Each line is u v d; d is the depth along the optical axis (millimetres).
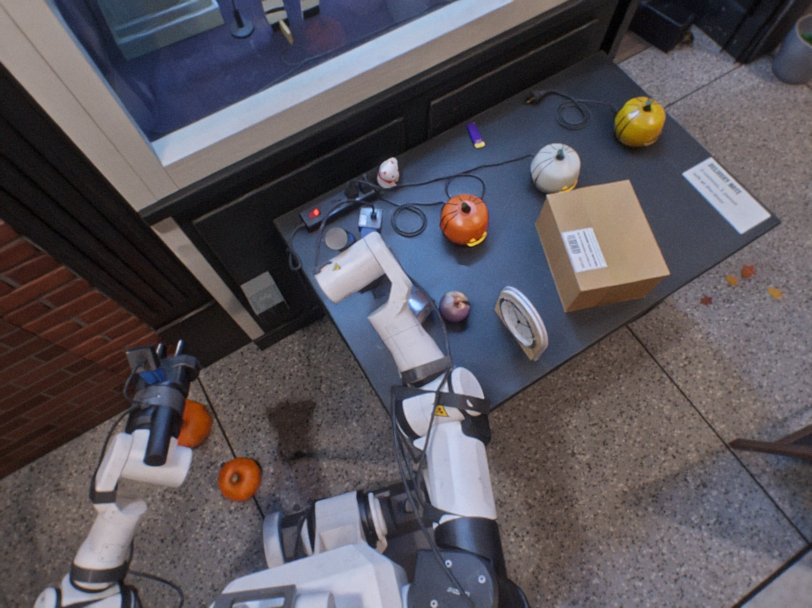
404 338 831
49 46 781
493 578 631
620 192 1232
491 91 1476
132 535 870
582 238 1186
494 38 1312
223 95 1218
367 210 990
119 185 1055
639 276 1148
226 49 1273
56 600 809
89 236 1192
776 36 2488
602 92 1515
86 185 1079
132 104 1212
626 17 1721
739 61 2587
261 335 1977
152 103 1212
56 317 1368
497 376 1199
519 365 1208
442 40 1222
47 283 1253
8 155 946
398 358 845
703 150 1430
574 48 1529
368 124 1321
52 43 780
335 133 1250
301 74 1165
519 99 1511
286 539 1612
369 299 1279
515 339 1233
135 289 1449
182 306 1642
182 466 873
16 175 976
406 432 839
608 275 1150
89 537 852
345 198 1354
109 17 1217
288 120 1162
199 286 1604
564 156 1382
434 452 790
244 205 1295
